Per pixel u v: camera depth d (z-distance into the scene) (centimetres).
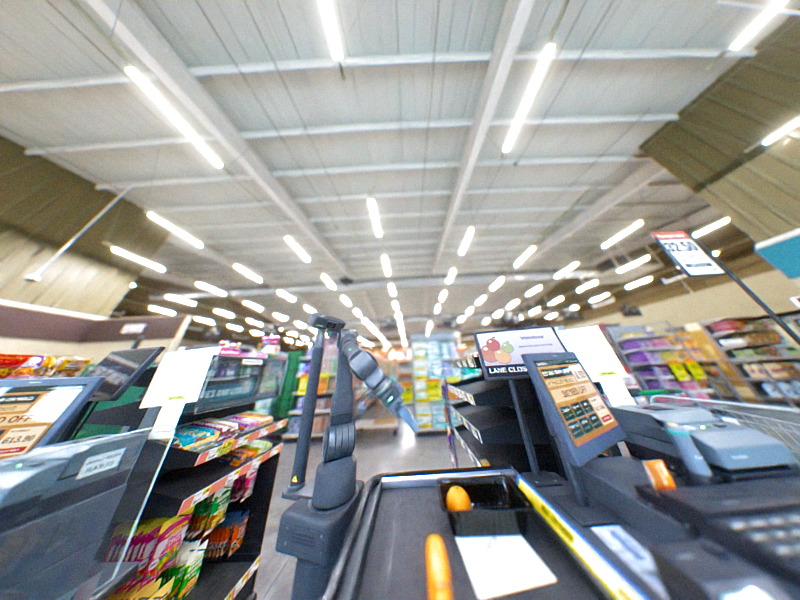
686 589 24.3
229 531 95.3
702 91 381.8
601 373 74.7
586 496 49.5
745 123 336.3
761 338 386.9
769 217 319.6
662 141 450.2
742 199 345.4
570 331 83.5
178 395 73.8
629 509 40.6
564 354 65.1
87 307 487.0
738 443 40.8
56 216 446.8
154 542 67.5
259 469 117.4
